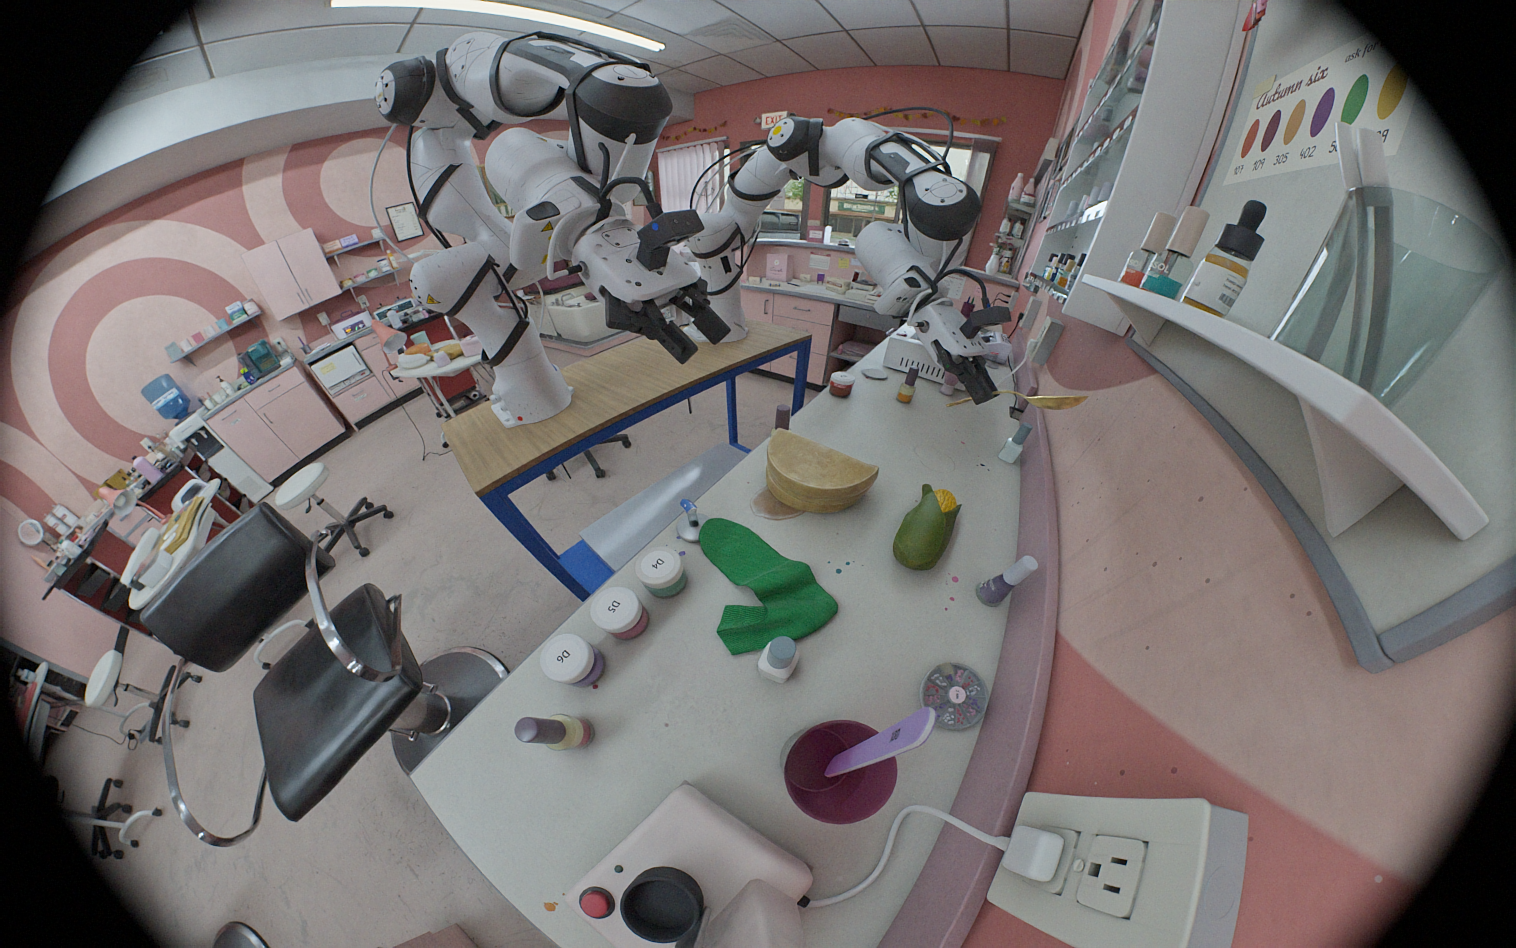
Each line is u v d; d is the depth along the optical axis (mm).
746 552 372
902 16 860
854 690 268
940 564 368
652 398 683
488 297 421
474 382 2059
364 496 1472
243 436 1111
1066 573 278
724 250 716
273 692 320
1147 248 163
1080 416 381
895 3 743
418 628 976
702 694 263
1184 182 141
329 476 1595
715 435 1933
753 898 110
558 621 1089
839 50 1410
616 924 100
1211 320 73
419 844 443
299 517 1291
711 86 2198
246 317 901
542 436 581
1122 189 189
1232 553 103
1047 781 144
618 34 1017
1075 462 355
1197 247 145
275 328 1185
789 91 2075
